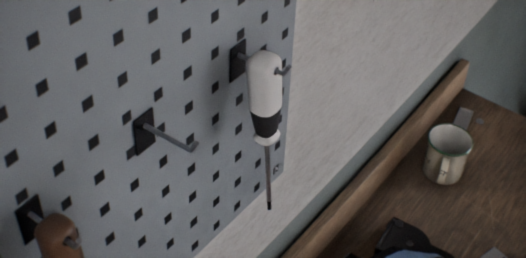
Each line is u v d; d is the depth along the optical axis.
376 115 1.219
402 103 1.314
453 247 1.225
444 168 1.271
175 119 0.664
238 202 0.853
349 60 1.017
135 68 0.582
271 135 0.730
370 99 1.160
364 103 1.144
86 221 0.616
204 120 0.708
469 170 1.365
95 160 0.590
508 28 1.825
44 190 0.551
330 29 0.920
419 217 1.274
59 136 0.540
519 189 1.331
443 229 1.255
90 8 0.508
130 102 0.596
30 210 0.544
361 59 1.053
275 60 0.680
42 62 0.491
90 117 0.561
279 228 1.074
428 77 1.384
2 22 0.445
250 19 0.697
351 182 1.235
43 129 0.521
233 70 0.708
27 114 0.500
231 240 0.950
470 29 1.501
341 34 0.955
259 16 0.708
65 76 0.517
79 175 0.581
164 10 0.580
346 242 1.228
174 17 0.596
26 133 0.508
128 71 0.576
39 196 0.549
